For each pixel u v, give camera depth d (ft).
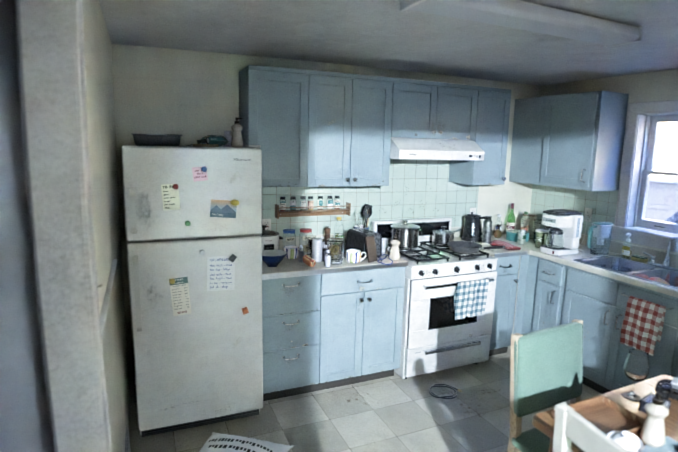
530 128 12.931
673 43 7.828
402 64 10.983
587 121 11.180
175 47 9.514
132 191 7.426
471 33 7.821
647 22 6.668
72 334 4.125
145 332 7.950
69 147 3.880
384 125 10.727
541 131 12.573
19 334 4.237
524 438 6.248
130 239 7.614
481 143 11.939
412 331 10.535
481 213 13.615
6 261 4.103
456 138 11.571
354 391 10.426
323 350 9.987
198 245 8.072
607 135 11.108
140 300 7.833
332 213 11.669
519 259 11.966
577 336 6.707
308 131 10.030
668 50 8.375
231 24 7.617
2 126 3.926
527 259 12.033
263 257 9.394
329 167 10.384
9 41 3.843
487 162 12.115
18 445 4.379
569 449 4.333
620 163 11.458
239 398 8.844
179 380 8.323
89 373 4.236
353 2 6.317
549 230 11.460
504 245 11.869
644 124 11.095
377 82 10.479
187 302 8.153
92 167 4.969
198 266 8.131
